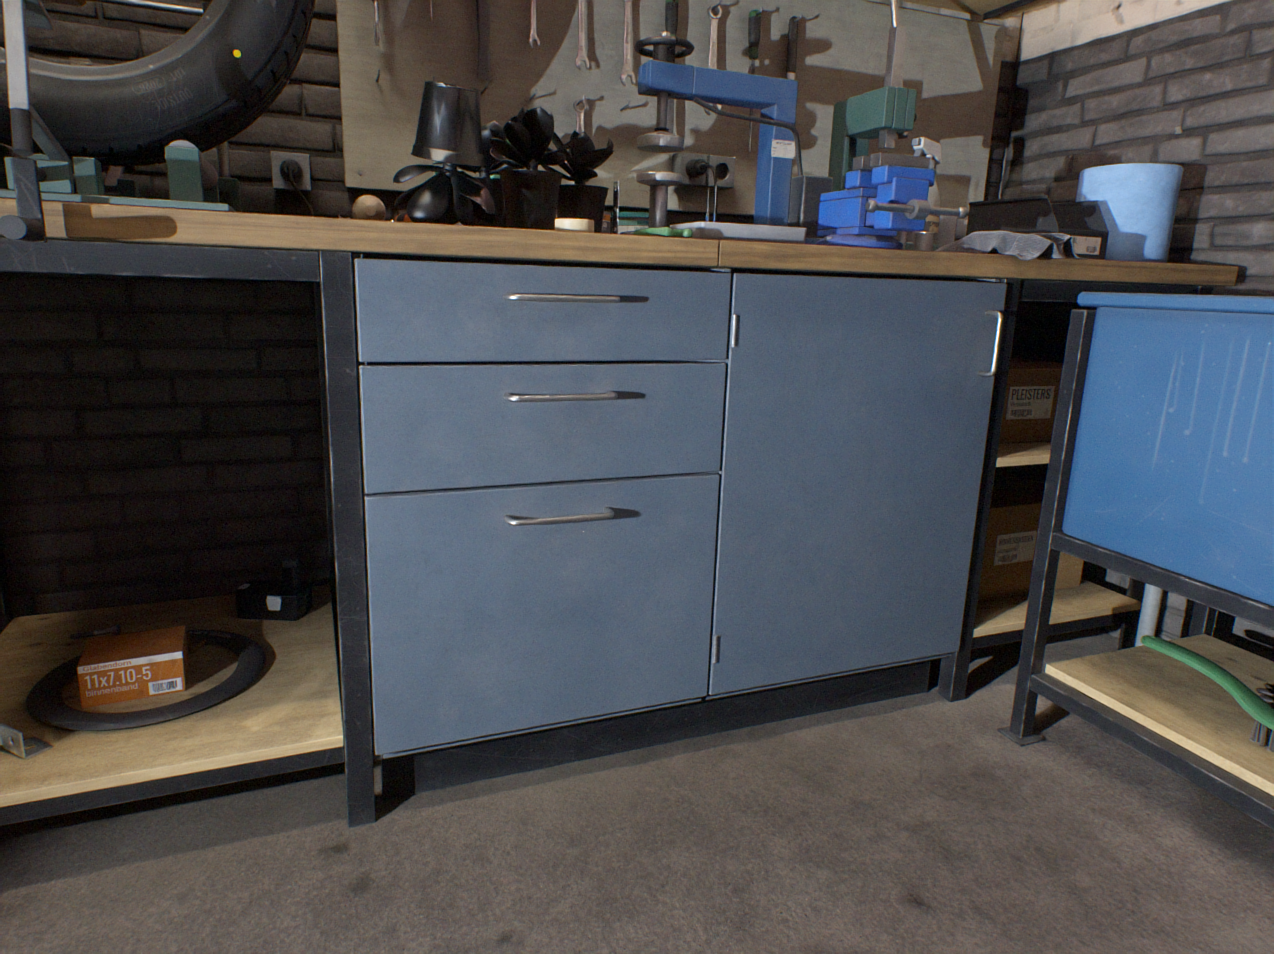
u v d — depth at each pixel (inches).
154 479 64.92
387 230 41.32
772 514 54.99
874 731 61.40
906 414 57.42
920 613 62.11
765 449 53.64
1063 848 49.30
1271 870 48.19
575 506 49.40
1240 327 45.15
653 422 50.14
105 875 44.67
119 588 65.71
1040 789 55.03
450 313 44.15
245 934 40.99
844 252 51.71
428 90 43.35
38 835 47.63
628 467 50.17
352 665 46.76
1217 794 47.62
